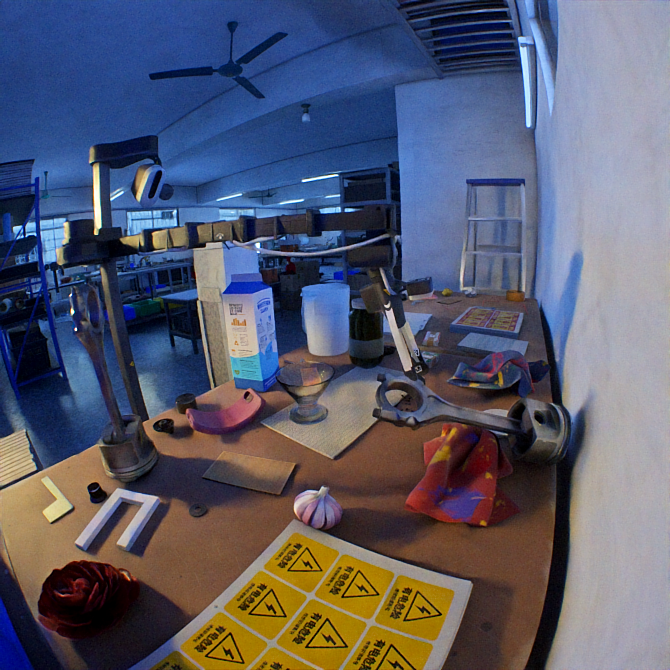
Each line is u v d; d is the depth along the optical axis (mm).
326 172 6694
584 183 466
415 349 678
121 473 382
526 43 802
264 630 198
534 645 189
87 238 625
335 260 6543
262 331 688
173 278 9070
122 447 378
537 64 914
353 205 3313
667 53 59
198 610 224
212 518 353
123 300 5741
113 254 660
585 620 126
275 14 1880
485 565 266
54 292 6070
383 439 520
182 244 597
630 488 168
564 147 657
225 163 6984
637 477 162
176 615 212
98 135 3627
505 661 148
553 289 1011
